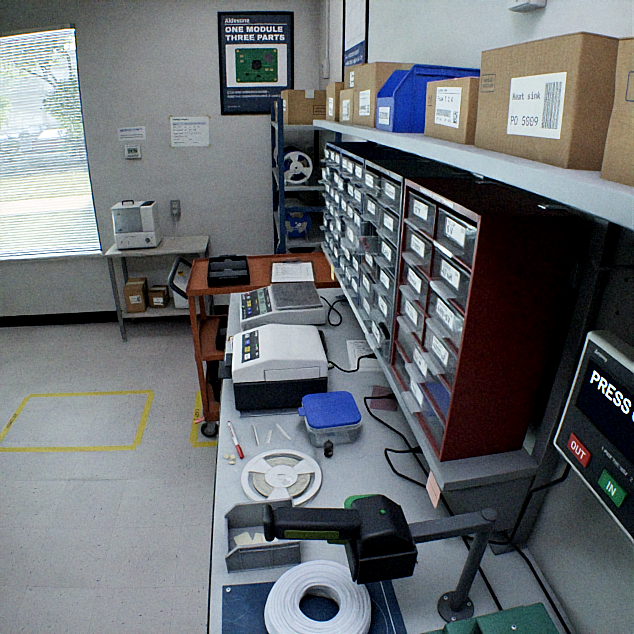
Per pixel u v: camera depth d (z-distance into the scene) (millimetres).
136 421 2487
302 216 2605
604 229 535
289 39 2969
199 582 1586
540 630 420
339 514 531
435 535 557
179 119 3097
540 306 618
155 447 2295
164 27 2819
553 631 417
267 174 3355
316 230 2835
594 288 565
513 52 428
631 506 394
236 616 671
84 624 1375
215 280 2085
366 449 1064
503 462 712
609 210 276
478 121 528
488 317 612
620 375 418
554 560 714
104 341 3345
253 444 1078
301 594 668
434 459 725
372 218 1122
